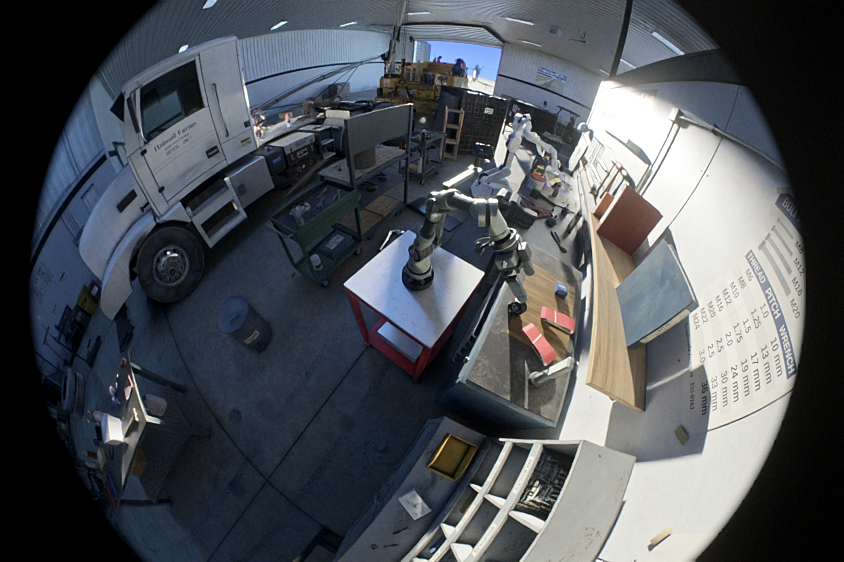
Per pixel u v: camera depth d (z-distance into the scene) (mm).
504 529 337
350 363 1815
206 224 1964
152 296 1393
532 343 961
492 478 554
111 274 726
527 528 328
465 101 3439
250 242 2557
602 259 717
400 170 3395
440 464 799
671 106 342
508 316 1043
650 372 425
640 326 452
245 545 575
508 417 938
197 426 1171
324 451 1357
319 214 1609
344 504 1111
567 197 2128
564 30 3033
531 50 7635
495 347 947
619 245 784
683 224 412
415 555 455
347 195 1785
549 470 424
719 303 200
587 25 1841
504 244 455
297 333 1916
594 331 533
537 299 1114
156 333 1566
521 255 467
